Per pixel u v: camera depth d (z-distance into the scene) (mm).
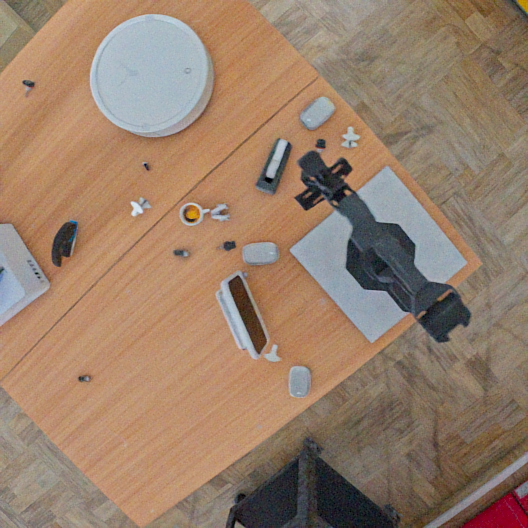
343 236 1309
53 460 2367
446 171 2024
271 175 1256
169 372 1413
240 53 1264
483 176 2016
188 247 1353
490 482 2120
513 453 2167
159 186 1333
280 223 1327
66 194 1353
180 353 1401
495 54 1932
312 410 2224
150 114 1212
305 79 1264
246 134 1297
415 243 1299
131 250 1365
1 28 1795
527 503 1961
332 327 1361
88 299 1396
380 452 2236
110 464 1477
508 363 2132
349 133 1246
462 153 2008
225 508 2337
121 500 1497
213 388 1411
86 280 1388
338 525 2100
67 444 1478
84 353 1423
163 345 1401
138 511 1499
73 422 1463
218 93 1284
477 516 2124
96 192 1346
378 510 2074
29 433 2352
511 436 2185
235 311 1184
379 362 2169
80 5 1267
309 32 1973
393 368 2169
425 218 1287
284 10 1964
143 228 1353
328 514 2094
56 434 1475
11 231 1348
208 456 1448
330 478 2064
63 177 1346
